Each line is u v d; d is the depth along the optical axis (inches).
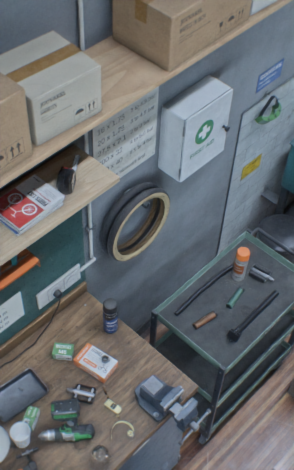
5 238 90.42
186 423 109.71
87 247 122.65
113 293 141.33
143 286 150.61
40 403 114.87
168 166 122.62
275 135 157.41
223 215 161.70
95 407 114.73
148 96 109.43
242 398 146.42
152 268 148.75
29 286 113.63
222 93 116.82
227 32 93.88
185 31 85.98
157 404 112.59
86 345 120.08
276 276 137.58
